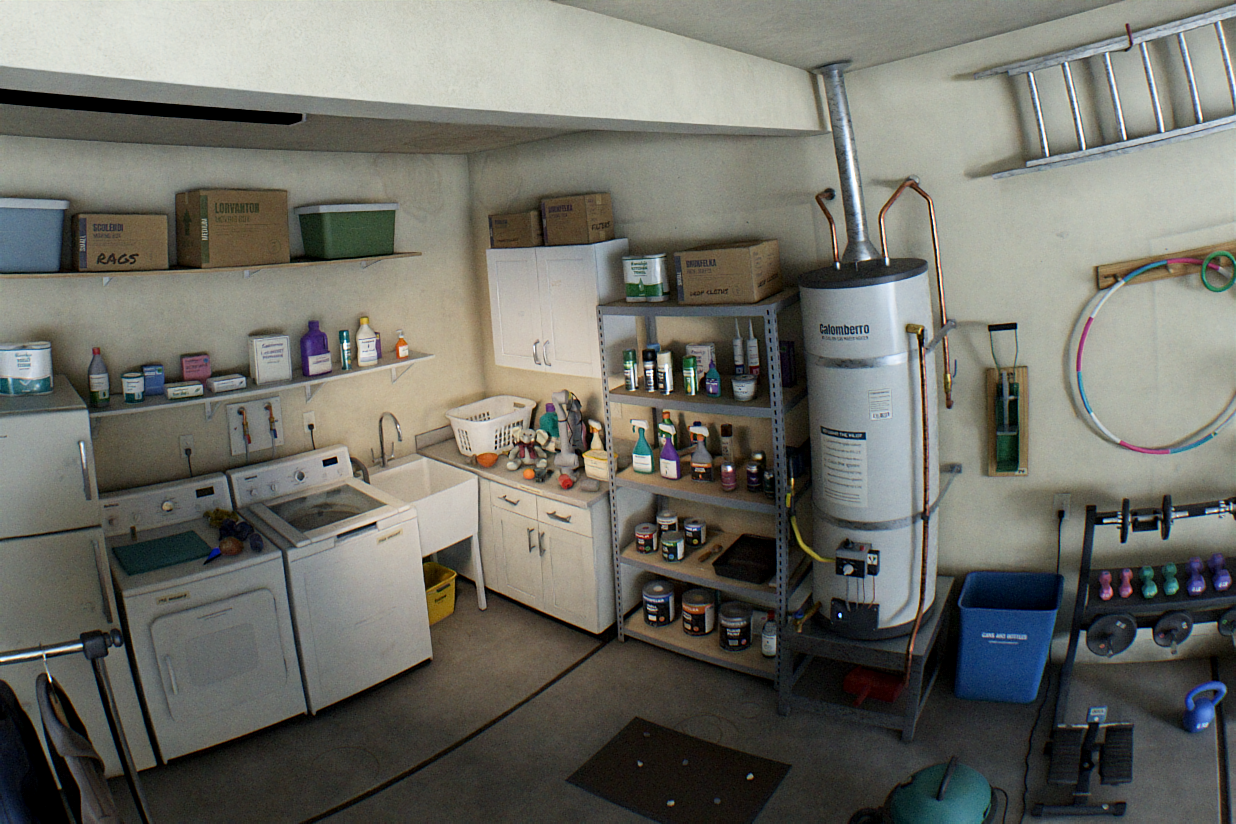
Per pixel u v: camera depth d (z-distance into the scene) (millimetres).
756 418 2682
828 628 1758
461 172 4358
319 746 1795
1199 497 1198
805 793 1252
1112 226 1724
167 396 2522
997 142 2108
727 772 1463
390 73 1046
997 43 2147
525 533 2899
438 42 1133
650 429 3092
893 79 2463
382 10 1066
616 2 1428
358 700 2128
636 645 2427
